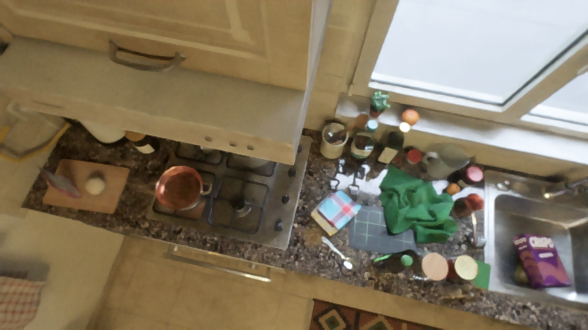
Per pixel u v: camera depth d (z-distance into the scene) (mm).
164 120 563
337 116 1198
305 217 1255
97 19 524
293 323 1928
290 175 1285
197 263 1350
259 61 521
